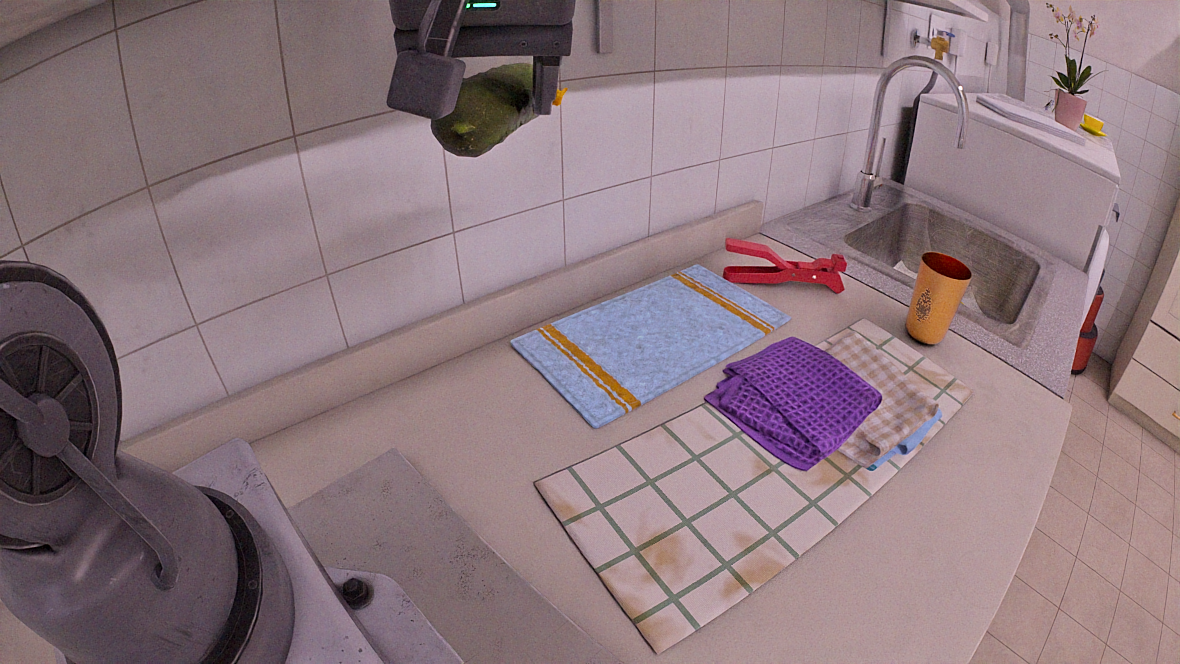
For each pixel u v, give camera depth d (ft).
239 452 0.861
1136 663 2.250
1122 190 5.154
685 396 1.902
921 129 3.642
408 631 0.989
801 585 1.244
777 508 1.459
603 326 2.252
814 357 1.891
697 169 2.569
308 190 1.529
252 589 0.552
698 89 2.324
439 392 1.942
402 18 0.768
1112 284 5.774
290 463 1.628
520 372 2.034
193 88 1.153
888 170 4.073
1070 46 5.072
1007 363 1.957
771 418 1.727
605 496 1.534
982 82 5.191
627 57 2.013
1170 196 4.341
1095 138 3.769
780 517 1.430
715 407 1.831
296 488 1.540
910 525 1.351
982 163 3.281
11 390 0.238
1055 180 2.767
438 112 0.629
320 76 1.382
